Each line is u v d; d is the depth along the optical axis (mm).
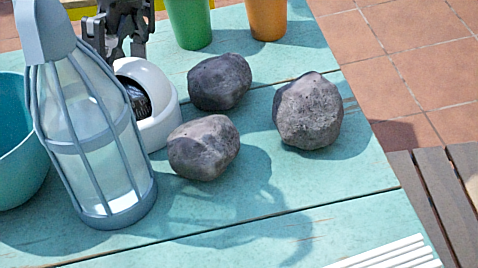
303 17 972
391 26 2136
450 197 1030
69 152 614
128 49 974
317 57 894
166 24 1012
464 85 1872
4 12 2566
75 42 576
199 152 696
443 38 2048
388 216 675
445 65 1950
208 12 919
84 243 705
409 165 1091
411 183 1061
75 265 685
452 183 1050
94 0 1137
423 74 1933
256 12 898
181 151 694
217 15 1010
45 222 736
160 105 765
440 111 1806
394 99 1869
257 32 930
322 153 755
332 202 702
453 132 1739
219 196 728
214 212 711
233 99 795
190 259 669
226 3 2391
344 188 711
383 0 2256
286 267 646
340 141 766
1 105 795
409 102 1851
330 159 746
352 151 751
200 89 781
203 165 696
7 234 731
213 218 705
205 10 907
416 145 1722
